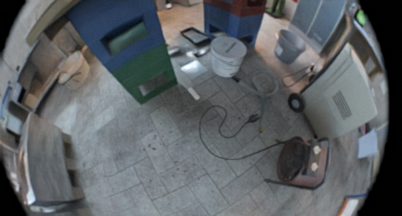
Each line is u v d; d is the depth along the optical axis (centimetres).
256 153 59.6
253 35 81.9
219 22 76.8
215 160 60.7
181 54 95.7
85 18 21.5
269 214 41.8
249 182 53.2
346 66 19.4
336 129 34.0
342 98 27.0
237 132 64.9
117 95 84.5
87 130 74.0
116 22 30.6
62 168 43.8
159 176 59.0
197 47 98.1
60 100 94.9
